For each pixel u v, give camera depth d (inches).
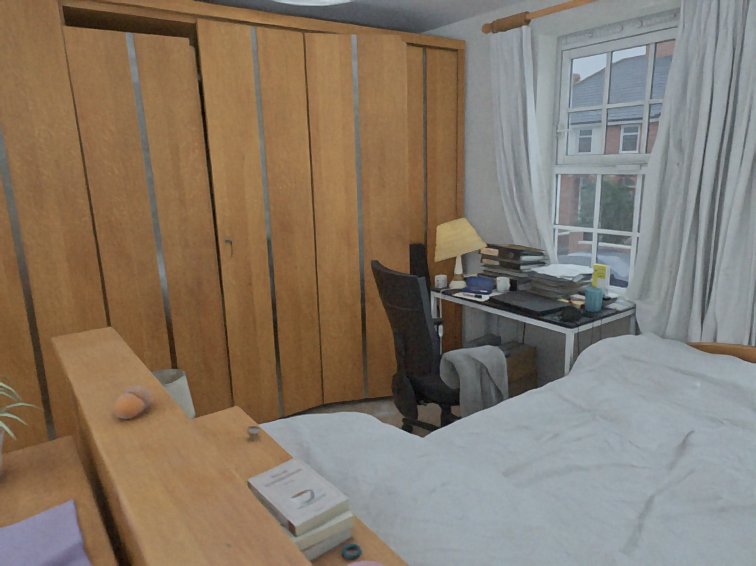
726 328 95.72
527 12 120.57
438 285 129.93
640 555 49.76
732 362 86.29
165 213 101.72
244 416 57.08
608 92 120.08
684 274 99.19
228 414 57.64
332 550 37.34
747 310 91.76
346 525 37.55
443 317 150.22
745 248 92.61
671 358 87.80
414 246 138.09
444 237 124.63
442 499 48.30
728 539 51.98
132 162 97.14
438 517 45.29
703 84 91.93
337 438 57.56
